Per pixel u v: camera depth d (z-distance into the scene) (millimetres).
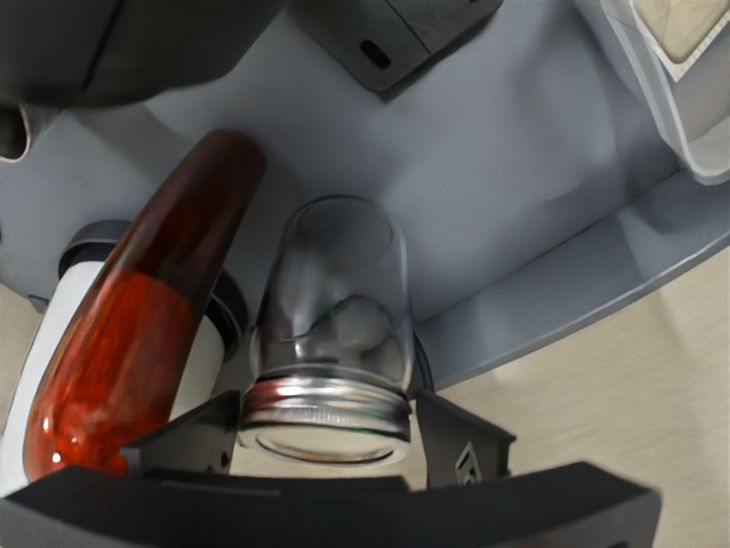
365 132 162
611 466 134
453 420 92
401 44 118
